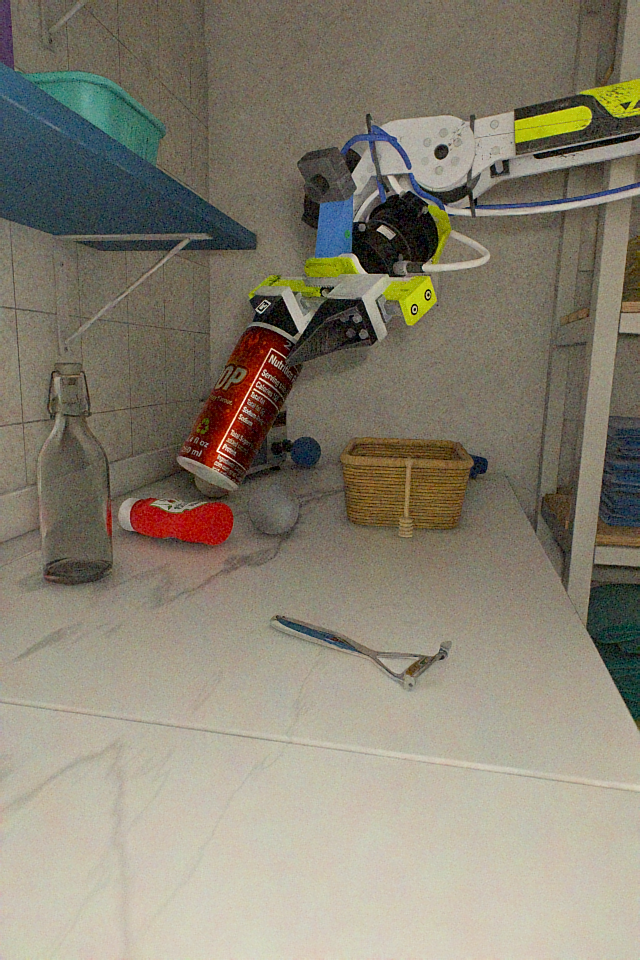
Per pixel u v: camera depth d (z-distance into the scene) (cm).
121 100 67.3
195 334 141.0
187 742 39.3
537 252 132.9
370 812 33.5
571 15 124.1
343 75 134.0
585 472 98.6
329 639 52.6
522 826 32.8
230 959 25.1
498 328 137.1
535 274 133.7
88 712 42.5
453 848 31.2
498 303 136.2
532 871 29.9
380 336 48.1
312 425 149.0
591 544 100.4
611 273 92.9
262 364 46.5
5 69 41.6
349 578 69.8
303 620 58.2
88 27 94.4
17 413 83.8
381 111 133.9
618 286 93.1
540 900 28.3
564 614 61.1
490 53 128.0
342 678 47.7
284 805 33.9
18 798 33.9
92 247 98.0
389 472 89.7
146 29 111.5
